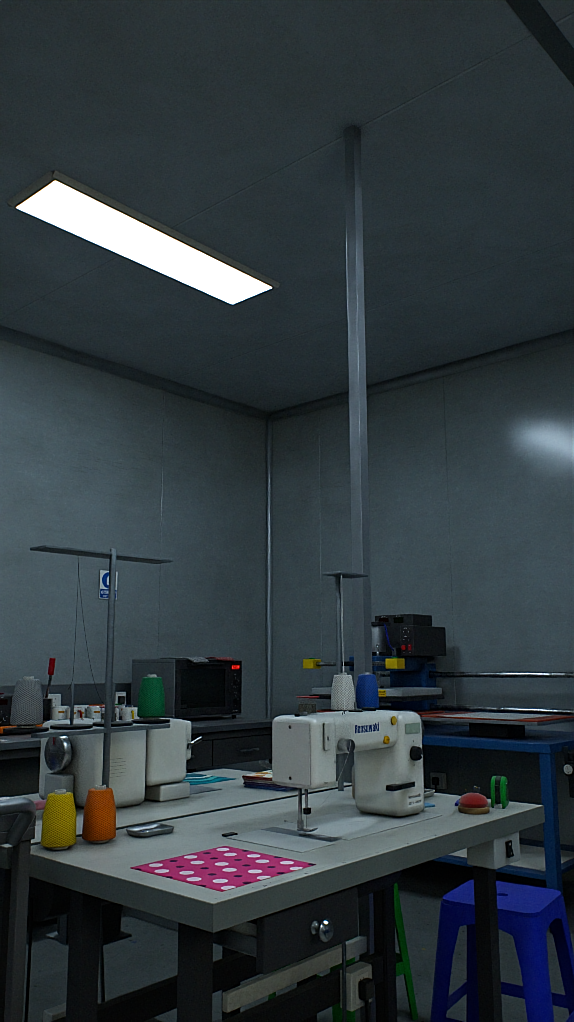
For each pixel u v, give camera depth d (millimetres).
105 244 3454
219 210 3233
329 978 1964
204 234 3413
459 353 4737
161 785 2076
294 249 3540
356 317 2607
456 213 3262
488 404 4733
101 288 3899
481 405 4763
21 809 1262
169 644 4983
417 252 3570
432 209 3232
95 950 1490
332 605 5308
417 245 3510
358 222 2673
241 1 2213
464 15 2264
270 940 1267
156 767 2062
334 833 1667
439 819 1822
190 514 5236
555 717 3777
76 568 4552
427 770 4698
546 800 3475
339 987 1977
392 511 5087
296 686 5424
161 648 4933
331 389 5350
